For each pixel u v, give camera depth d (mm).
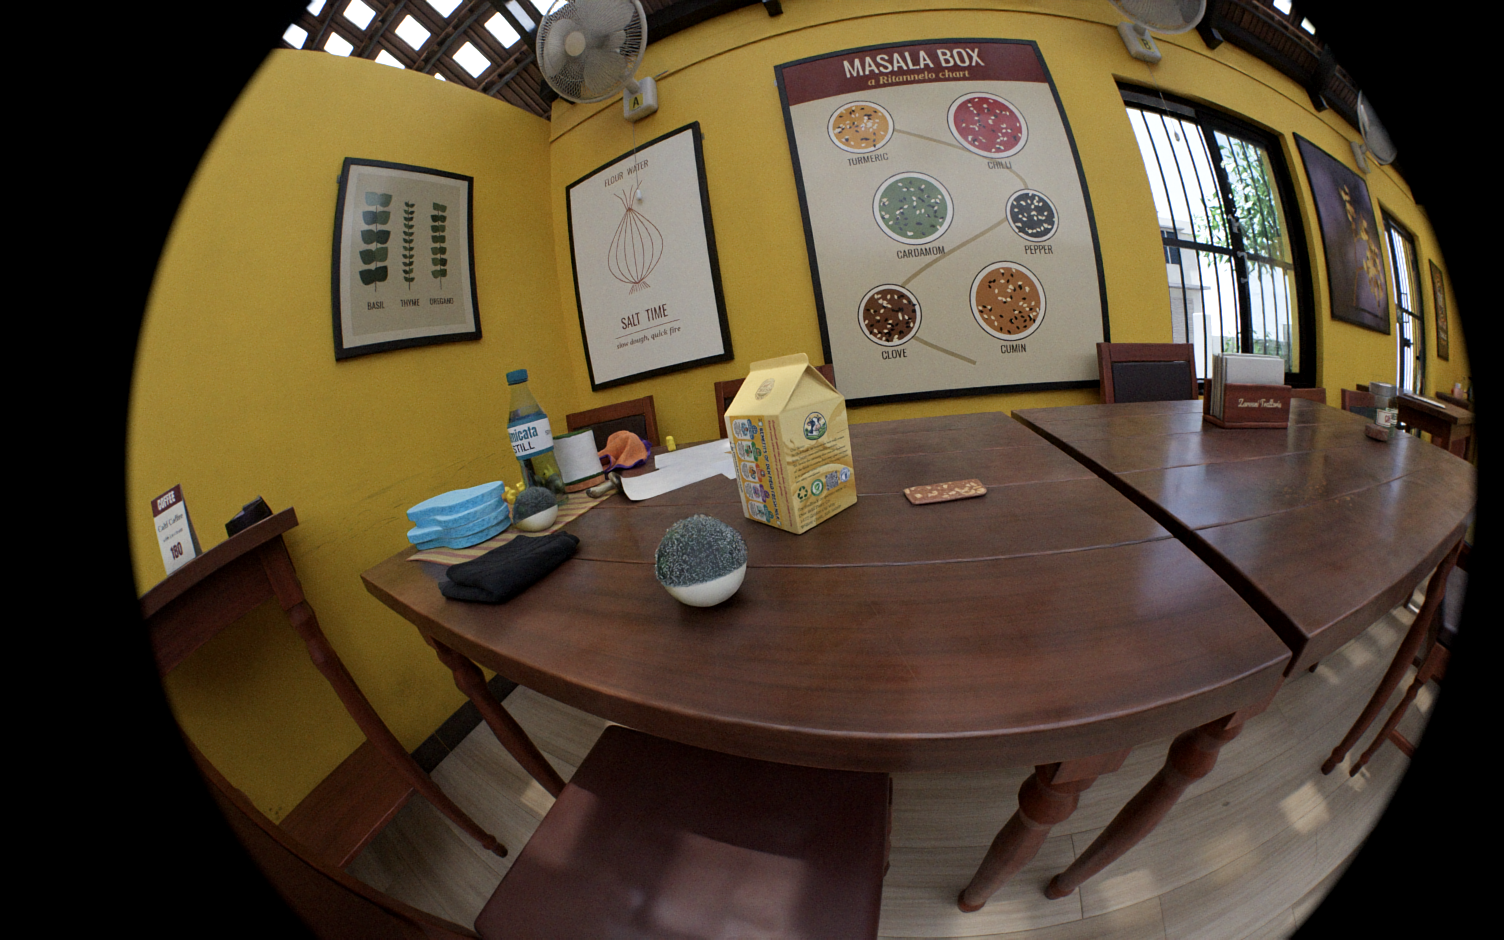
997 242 985
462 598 257
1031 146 836
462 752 717
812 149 1013
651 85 983
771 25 853
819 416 321
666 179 1144
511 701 976
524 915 150
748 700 156
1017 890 360
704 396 1405
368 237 534
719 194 1148
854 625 198
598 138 1145
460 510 381
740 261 1215
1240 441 309
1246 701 82
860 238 1086
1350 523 96
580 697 176
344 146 316
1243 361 330
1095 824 422
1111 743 105
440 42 487
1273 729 325
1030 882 366
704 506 426
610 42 684
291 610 224
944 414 1221
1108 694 112
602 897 200
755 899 217
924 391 1193
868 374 1222
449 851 383
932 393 1188
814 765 143
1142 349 875
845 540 297
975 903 316
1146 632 133
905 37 788
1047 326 1027
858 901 207
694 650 194
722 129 1058
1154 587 159
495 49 704
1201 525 192
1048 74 699
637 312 1339
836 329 1199
